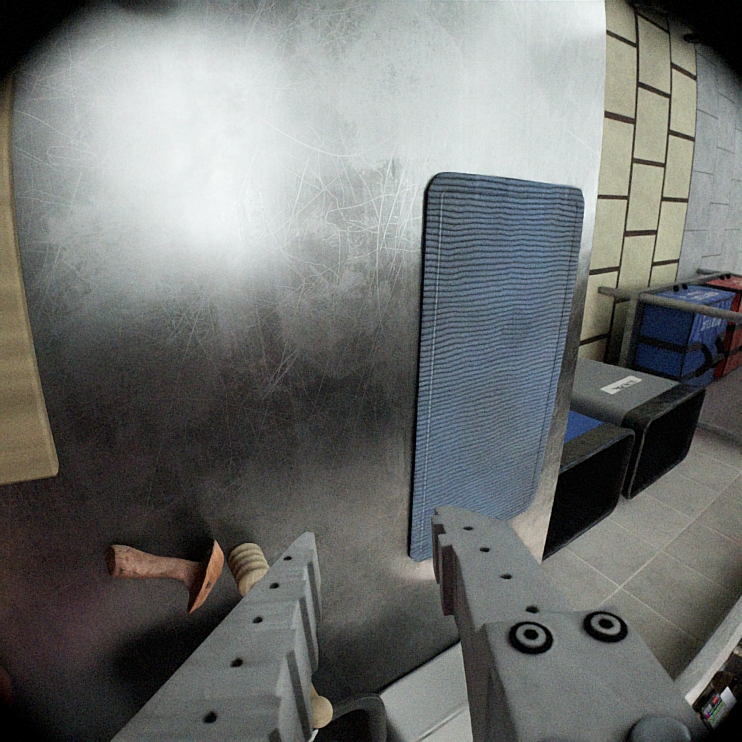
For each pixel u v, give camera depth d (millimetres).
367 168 206
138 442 193
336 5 171
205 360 197
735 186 2358
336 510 271
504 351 301
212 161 170
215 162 171
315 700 162
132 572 193
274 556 258
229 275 190
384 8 182
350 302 227
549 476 398
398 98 201
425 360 265
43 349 160
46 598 191
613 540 1142
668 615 900
